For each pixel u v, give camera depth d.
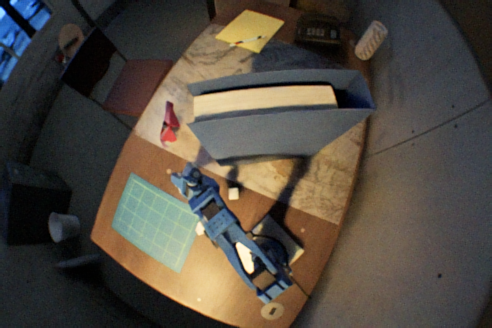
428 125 0.278
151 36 1.625
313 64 0.606
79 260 0.855
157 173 0.526
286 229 0.483
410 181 0.305
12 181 0.550
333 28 0.580
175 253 0.468
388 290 0.222
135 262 0.461
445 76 0.214
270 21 0.659
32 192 0.754
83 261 0.876
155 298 1.044
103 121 1.389
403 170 0.343
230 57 0.617
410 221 0.260
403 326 0.130
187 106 0.573
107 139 1.344
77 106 1.458
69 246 1.115
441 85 0.232
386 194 0.384
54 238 0.897
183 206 0.500
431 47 0.256
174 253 0.468
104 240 0.476
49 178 1.061
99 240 0.475
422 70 0.310
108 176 1.269
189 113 0.567
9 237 0.470
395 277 0.225
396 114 0.435
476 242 0.082
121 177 0.525
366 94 0.231
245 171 0.521
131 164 0.534
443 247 0.148
